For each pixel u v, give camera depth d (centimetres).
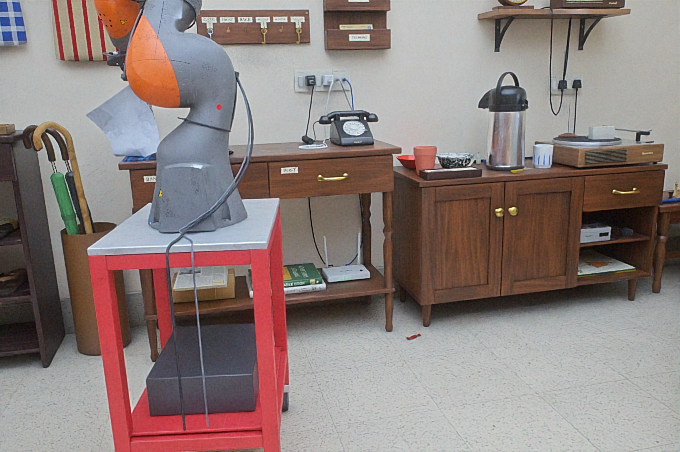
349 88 248.1
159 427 137.3
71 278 217.7
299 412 181.6
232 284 225.5
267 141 246.2
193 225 130.7
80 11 215.8
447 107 261.0
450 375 201.4
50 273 228.5
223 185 138.9
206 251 124.4
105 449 166.0
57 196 207.2
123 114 210.0
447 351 219.0
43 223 224.6
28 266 205.8
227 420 139.3
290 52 240.1
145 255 123.7
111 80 227.0
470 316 250.2
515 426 171.1
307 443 166.0
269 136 245.9
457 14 252.5
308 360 215.4
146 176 198.8
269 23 234.1
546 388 191.3
